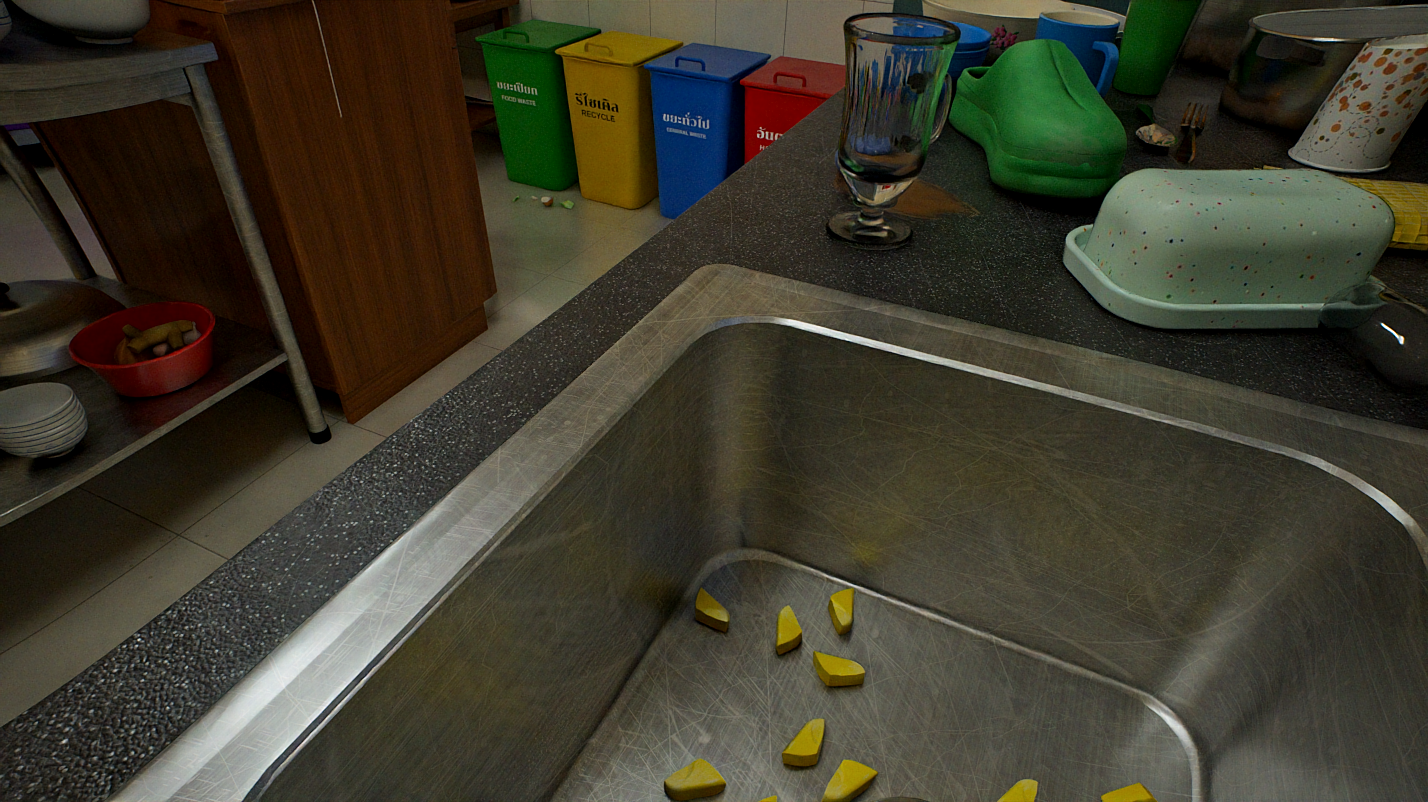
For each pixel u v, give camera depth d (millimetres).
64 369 1490
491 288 2069
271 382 1885
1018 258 584
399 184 1691
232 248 1605
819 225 621
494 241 2521
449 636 329
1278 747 410
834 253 583
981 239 608
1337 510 403
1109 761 487
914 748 490
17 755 266
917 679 529
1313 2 969
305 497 1583
